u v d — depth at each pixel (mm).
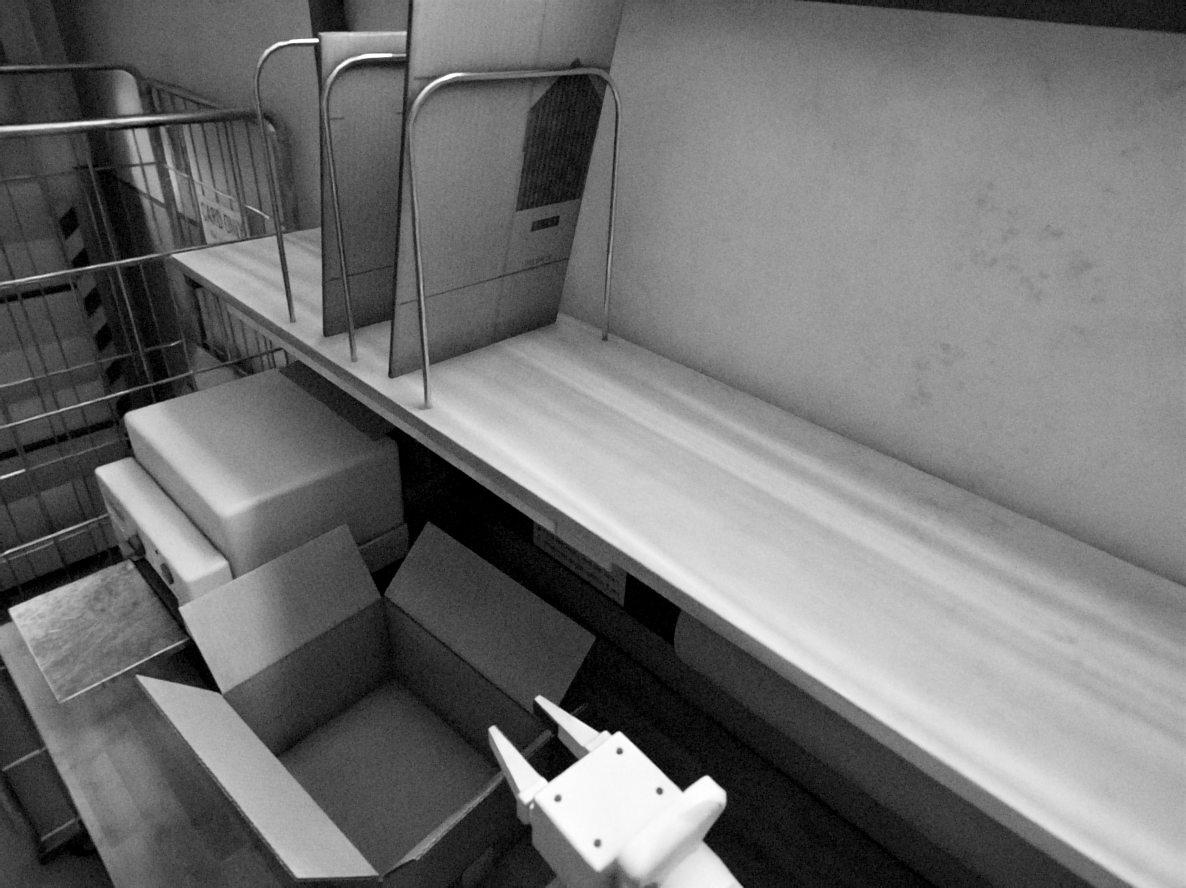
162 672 1194
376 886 790
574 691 1210
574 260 1057
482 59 721
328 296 938
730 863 990
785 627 586
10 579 2483
